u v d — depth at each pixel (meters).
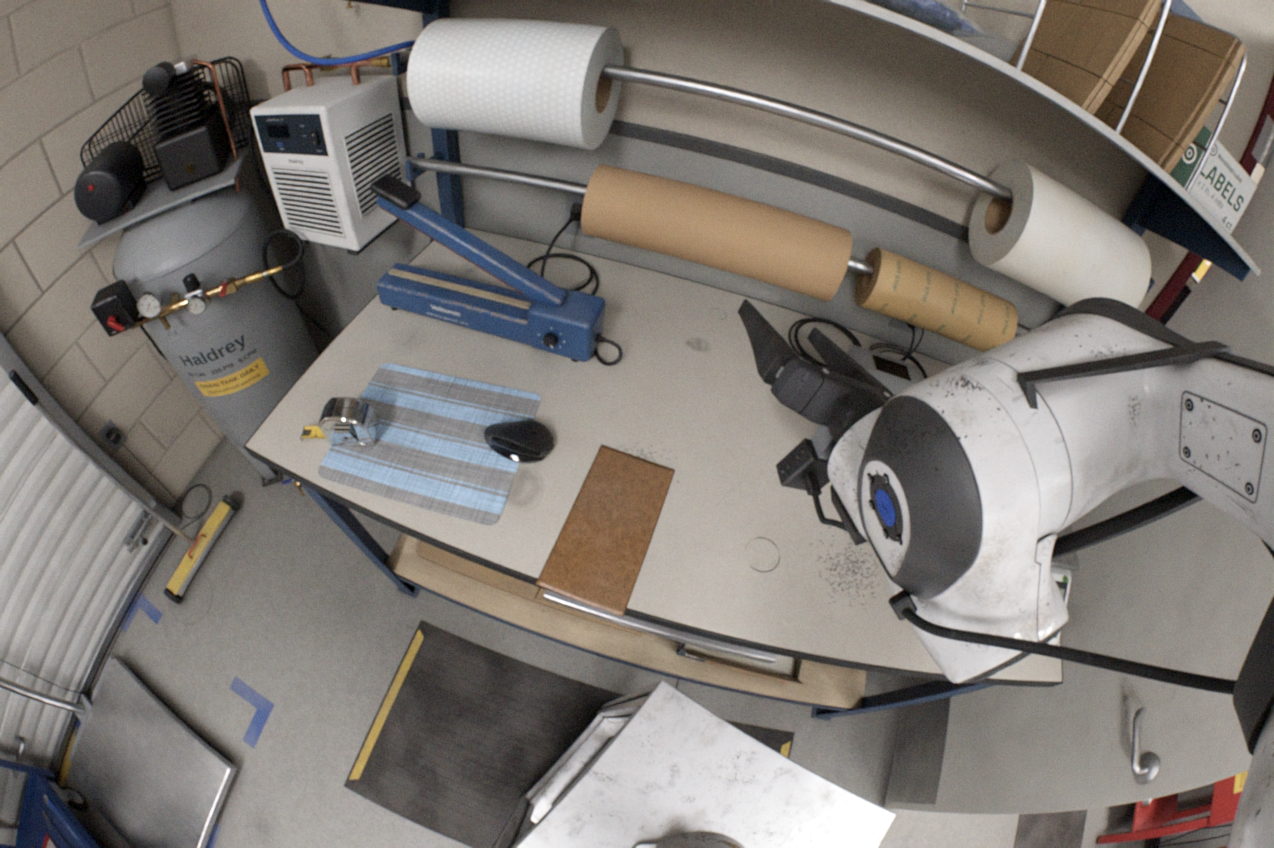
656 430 0.788
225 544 1.345
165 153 0.719
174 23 0.774
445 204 1.043
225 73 0.908
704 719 0.486
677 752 0.458
